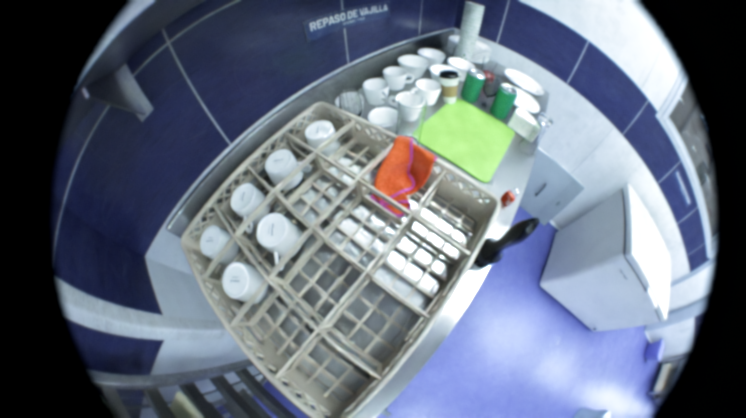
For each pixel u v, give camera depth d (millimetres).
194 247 358
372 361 302
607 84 444
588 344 942
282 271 399
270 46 330
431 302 359
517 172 505
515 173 504
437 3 597
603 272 641
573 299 959
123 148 152
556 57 585
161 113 209
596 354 876
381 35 565
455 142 537
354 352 337
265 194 456
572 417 632
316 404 241
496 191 478
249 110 410
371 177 491
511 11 544
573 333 1015
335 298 380
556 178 1108
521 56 732
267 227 353
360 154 496
